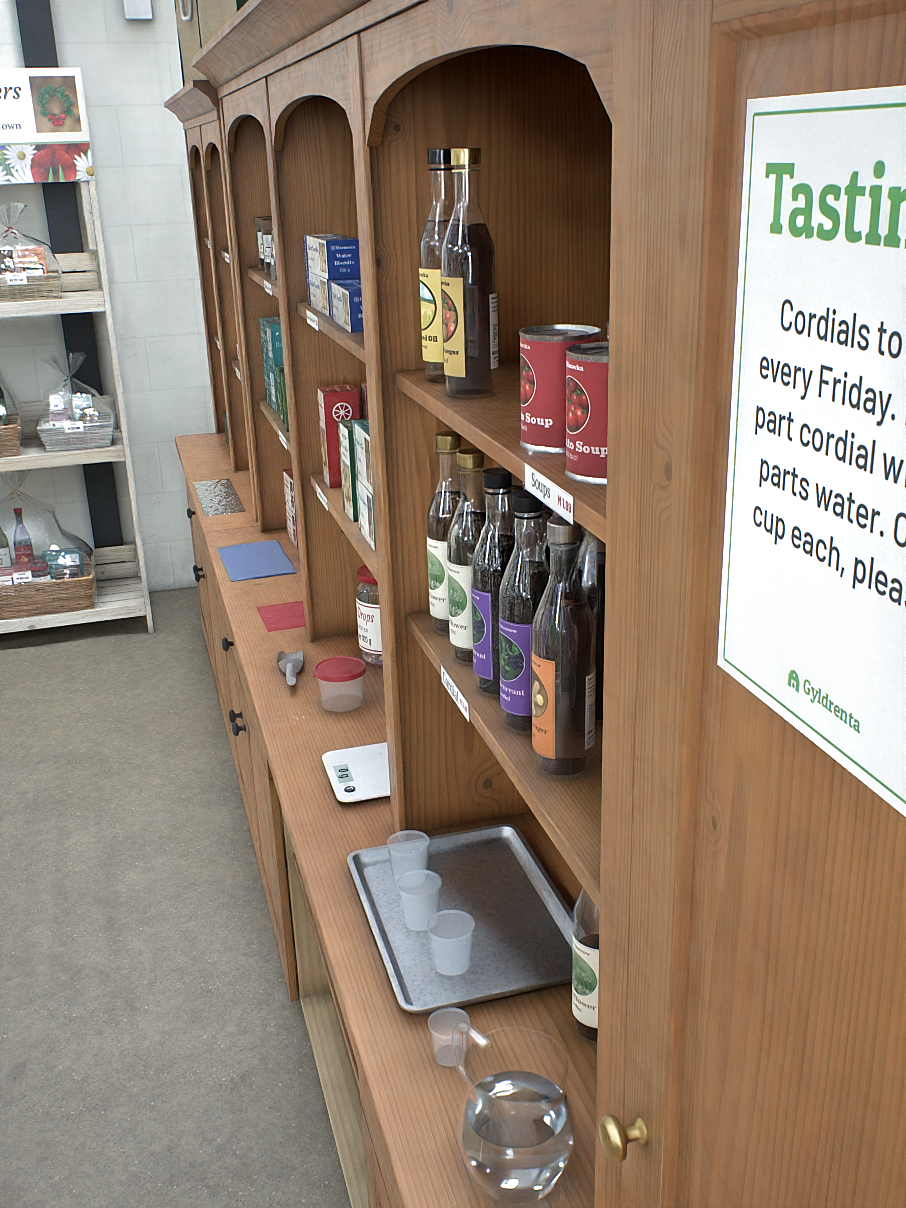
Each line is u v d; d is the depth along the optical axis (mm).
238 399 3803
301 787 1937
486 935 1553
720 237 635
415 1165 1209
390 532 1620
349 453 2035
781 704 610
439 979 1474
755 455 603
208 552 3129
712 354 658
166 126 4710
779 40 560
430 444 1593
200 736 3994
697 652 723
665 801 787
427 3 1101
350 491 2067
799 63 544
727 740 691
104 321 4893
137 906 3097
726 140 617
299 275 2263
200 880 3200
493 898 1629
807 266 537
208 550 3122
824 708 570
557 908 1590
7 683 4445
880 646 520
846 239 506
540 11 837
